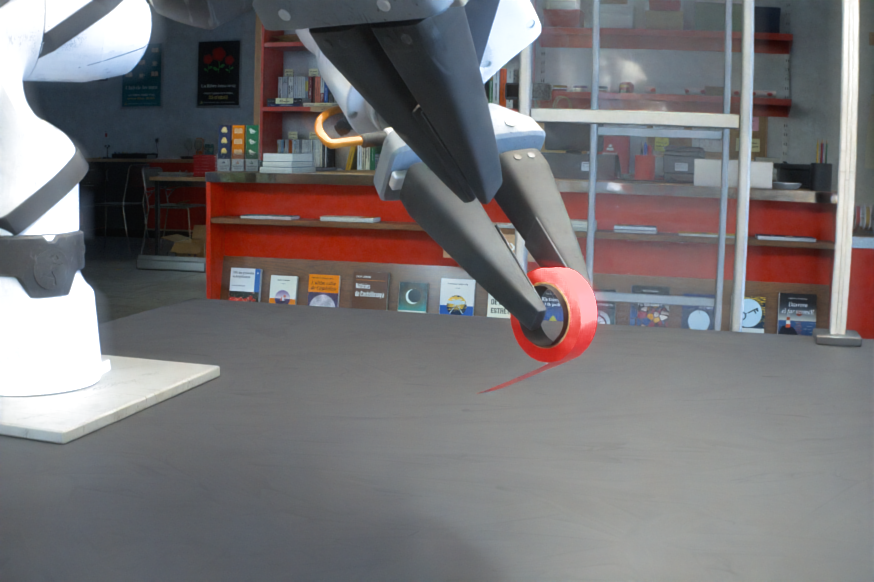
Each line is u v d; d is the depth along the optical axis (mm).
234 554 601
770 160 5331
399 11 393
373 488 732
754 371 1147
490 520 672
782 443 855
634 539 639
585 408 974
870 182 5511
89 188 11443
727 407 981
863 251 3610
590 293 539
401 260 4149
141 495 697
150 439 833
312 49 684
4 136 885
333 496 712
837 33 5456
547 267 572
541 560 605
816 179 3652
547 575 583
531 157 602
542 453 826
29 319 912
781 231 3792
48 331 922
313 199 4205
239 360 1156
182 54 11517
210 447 818
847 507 691
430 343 1285
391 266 4147
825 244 3634
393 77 447
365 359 1180
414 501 707
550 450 835
